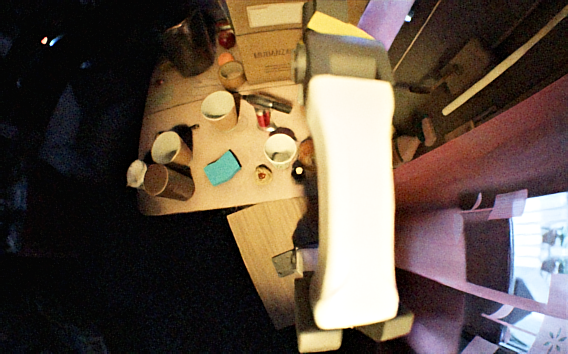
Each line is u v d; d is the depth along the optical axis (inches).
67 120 29.02
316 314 4.70
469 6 8.42
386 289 4.52
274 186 22.12
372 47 4.82
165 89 24.13
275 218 23.11
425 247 14.66
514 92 8.27
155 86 24.30
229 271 47.86
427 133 19.35
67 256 38.00
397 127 29.57
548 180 6.75
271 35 16.44
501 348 8.40
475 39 9.12
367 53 4.80
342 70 5.06
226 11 13.12
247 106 23.72
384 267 4.62
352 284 4.50
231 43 24.18
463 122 15.73
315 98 4.87
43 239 25.74
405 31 19.84
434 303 16.37
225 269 47.92
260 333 44.98
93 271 44.89
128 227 48.59
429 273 14.11
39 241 24.17
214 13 27.65
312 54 4.74
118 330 31.66
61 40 33.76
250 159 22.56
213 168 21.19
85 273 44.35
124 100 36.96
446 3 10.88
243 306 46.29
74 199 40.35
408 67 22.43
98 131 33.56
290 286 21.78
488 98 11.48
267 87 24.42
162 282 46.33
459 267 10.25
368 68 4.98
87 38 45.06
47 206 27.85
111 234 47.83
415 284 21.68
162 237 48.65
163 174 15.86
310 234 22.90
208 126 23.16
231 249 48.89
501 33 6.83
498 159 8.84
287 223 23.05
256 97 17.55
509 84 8.51
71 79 27.01
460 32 11.41
